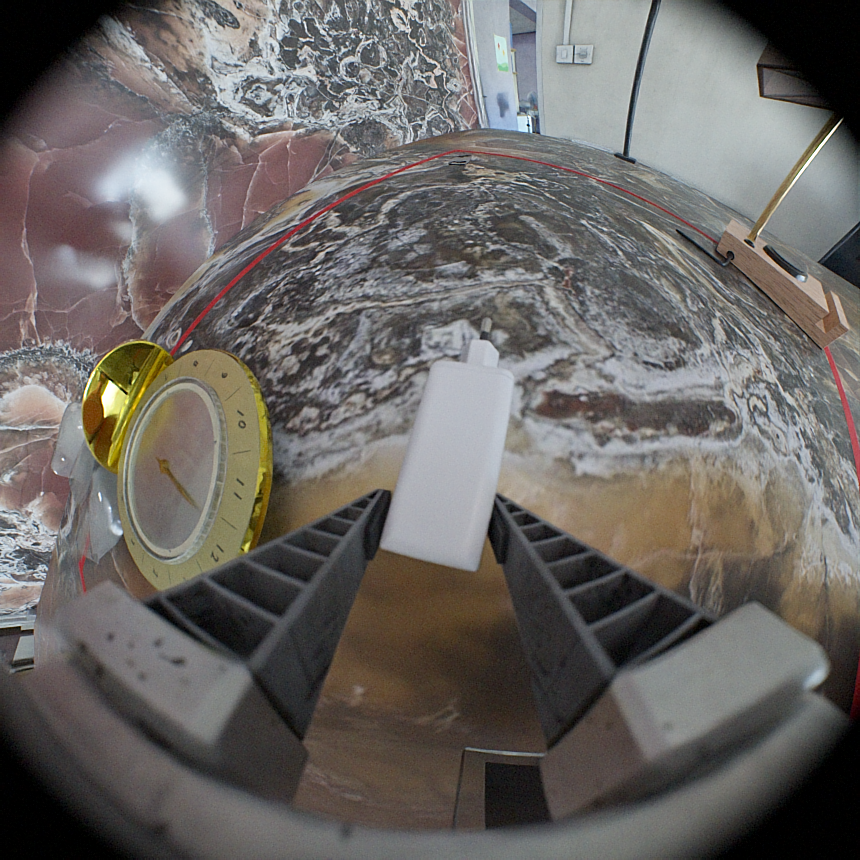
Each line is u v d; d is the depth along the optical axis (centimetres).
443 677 9.4
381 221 23.9
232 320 21.9
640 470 11.3
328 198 31.4
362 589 11.6
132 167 11.7
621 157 34.9
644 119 45.2
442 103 39.8
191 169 19.4
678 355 13.0
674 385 12.4
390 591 11.4
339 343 17.4
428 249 20.2
